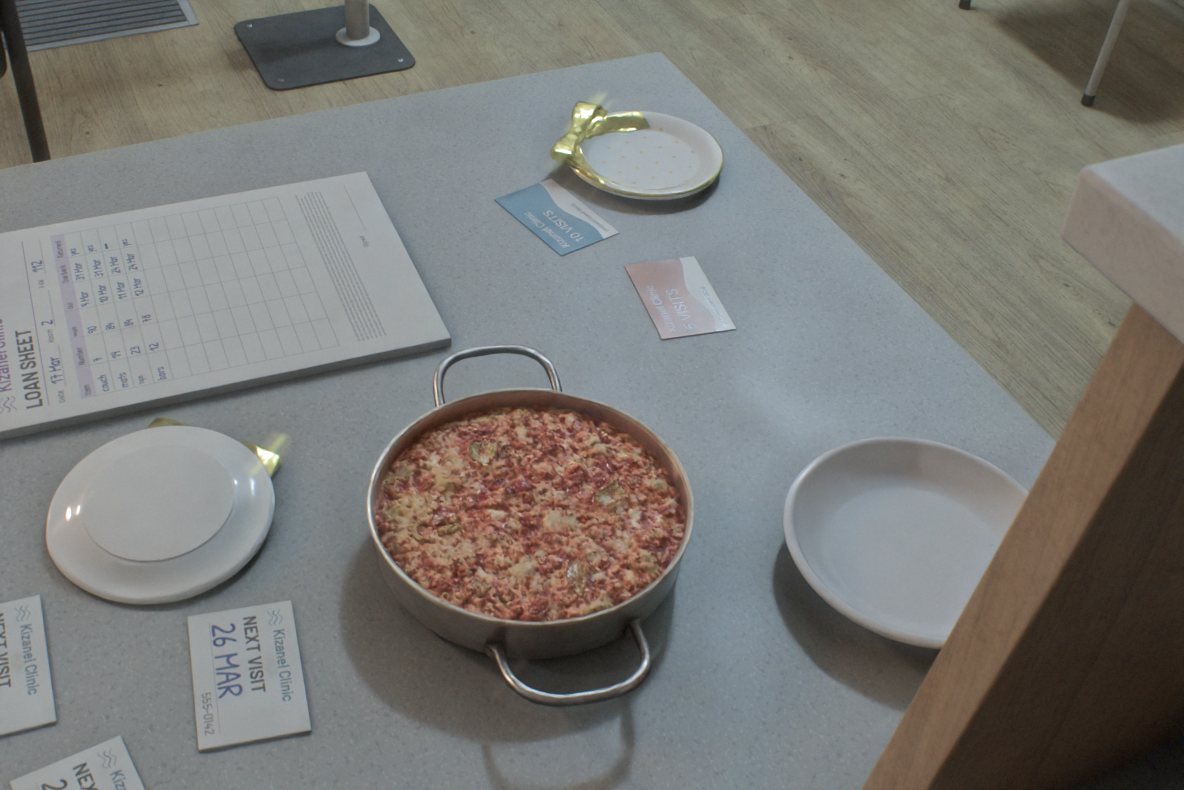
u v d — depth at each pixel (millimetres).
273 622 723
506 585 716
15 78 1518
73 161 1043
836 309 966
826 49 2866
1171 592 573
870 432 871
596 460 790
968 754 583
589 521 753
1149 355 465
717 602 757
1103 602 546
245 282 932
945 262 2307
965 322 2184
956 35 2963
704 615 749
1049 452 868
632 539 746
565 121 1135
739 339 933
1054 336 2173
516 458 787
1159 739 692
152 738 665
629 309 950
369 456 824
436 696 697
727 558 782
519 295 953
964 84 2794
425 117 1125
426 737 678
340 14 2824
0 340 870
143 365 861
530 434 802
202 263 945
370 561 762
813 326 950
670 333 931
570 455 791
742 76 2749
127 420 833
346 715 684
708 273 988
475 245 994
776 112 2649
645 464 791
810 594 766
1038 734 607
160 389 846
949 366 927
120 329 886
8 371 848
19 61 1505
